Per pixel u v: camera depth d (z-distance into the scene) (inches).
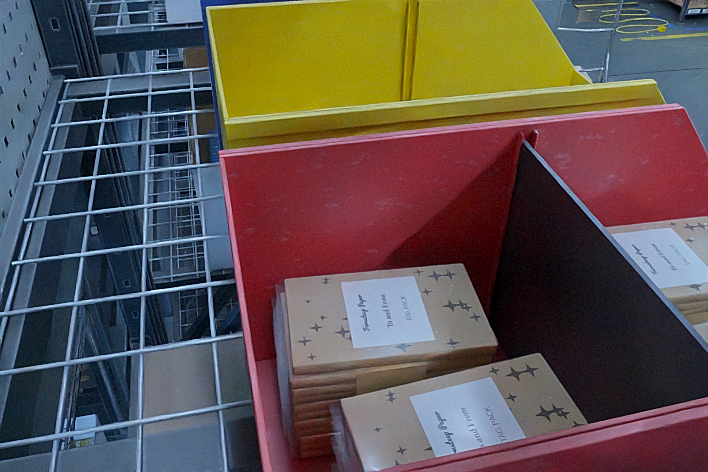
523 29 24.55
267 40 22.42
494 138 15.21
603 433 8.37
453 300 15.00
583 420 12.40
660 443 8.74
